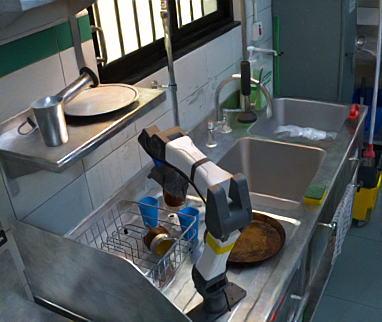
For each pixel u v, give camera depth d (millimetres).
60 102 1007
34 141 1083
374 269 2477
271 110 1953
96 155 1512
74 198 1449
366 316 2187
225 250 1054
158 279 1328
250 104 1568
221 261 1098
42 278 1246
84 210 1503
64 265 1145
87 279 1120
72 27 1298
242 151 2172
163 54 1856
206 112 2185
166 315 1023
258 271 1352
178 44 1946
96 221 1442
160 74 1772
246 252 1431
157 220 1586
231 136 2170
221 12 2337
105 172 1571
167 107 1862
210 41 2103
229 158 2068
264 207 1635
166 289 1323
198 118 2122
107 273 1059
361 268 2498
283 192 2181
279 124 2614
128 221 1634
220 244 1020
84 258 1079
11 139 1109
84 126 1134
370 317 2178
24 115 1196
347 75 2892
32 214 1293
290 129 2547
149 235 1400
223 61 2257
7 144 1084
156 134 1090
